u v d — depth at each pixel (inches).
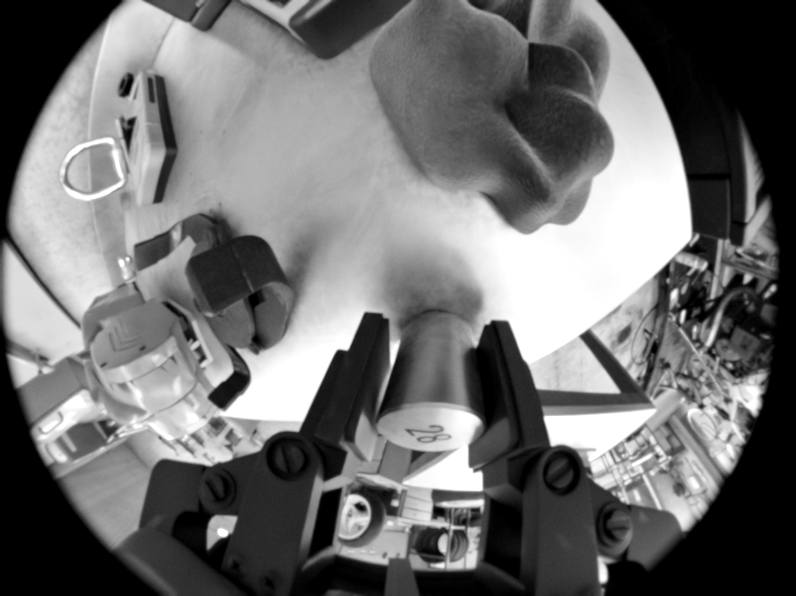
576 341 35.44
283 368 4.27
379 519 33.13
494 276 2.45
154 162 2.13
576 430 5.75
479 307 2.66
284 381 4.54
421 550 38.91
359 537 26.92
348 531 31.12
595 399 6.22
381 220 2.50
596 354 12.33
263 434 125.88
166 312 4.20
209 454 84.43
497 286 2.49
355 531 38.15
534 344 2.68
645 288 24.48
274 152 2.36
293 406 5.10
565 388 41.38
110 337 2.11
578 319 2.33
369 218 2.52
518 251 2.26
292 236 2.84
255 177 2.58
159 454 48.05
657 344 23.07
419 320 2.67
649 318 26.02
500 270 2.41
